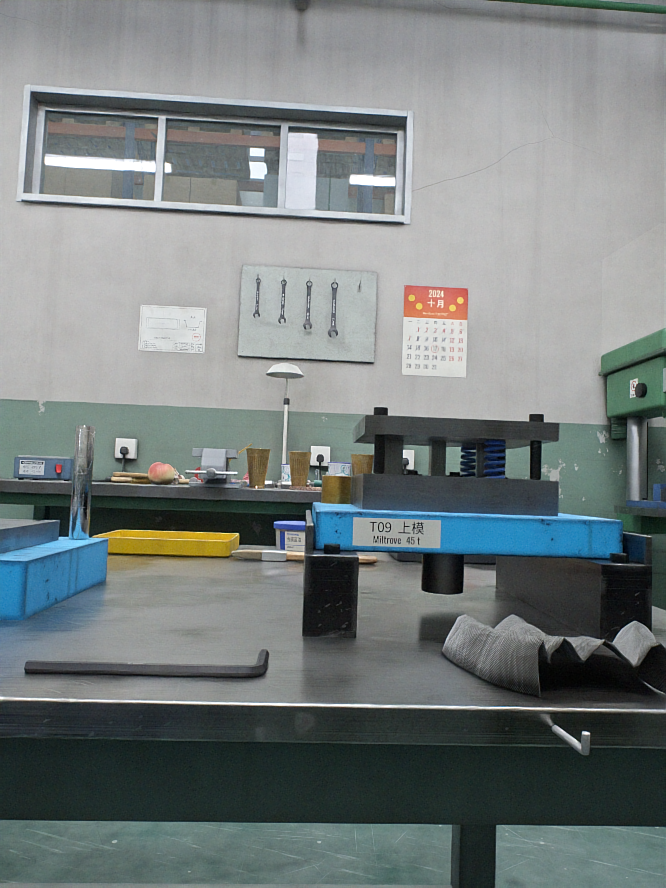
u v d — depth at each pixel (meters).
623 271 2.957
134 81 2.889
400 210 2.998
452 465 2.857
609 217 2.970
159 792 0.350
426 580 0.585
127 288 2.829
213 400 2.818
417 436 0.550
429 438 0.567
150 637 0.440
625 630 0.428
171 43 2.909
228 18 2.931
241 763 0.353
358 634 0.472
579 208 2.964
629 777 0.364
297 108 2.918
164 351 2.818
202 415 2.812
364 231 2.903
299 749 0.356
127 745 0.351
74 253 2.826
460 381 2.883
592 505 2.880
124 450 2.722
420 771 0.358
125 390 2.800
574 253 2.950
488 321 2.908
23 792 0.346
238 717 0.316
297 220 2.889
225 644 0.428
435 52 2.974
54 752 0.348
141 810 0.349
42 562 0.508
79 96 2.883
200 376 2.822
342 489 0.661
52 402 2.780
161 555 0.909
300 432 2.830
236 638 0.446
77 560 0.587
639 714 0.327
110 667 0.353
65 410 2.781
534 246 2.941
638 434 2.698
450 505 0.535
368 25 2.965
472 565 0.931
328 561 0.462
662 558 2.882
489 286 2.918
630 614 0.471
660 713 0.328
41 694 0.318
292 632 0.470
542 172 2.966
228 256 2.862
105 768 0.349
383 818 0.356
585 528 0.504
